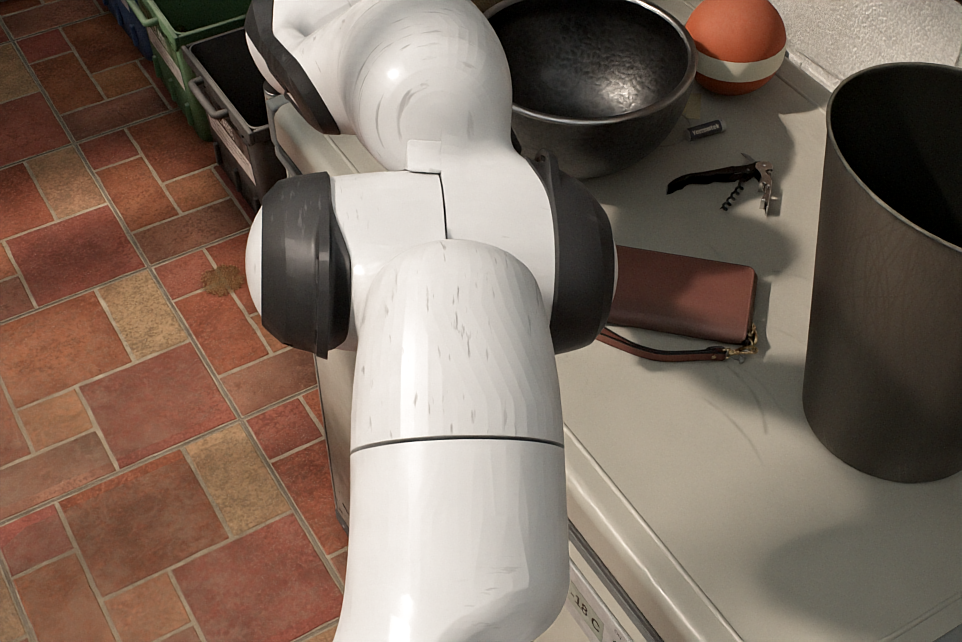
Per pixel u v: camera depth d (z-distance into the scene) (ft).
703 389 3.969
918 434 3.519
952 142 3.588
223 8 9.628
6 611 6.581
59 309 8.044
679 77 4.632
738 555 3.558
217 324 7.964
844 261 3.338
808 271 4.328
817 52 5.416
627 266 4.240
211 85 8.061
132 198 8.764
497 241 2.357
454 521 1.957
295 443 7.333
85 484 7.132
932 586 3.494
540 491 2.025
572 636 4.252
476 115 2.444
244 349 7.823
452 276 2.072
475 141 2.462
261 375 7.681
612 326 4.149
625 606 3.721
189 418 7.453
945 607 3.449
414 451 1.993
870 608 3.446
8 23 10.182
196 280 8.227
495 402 2.012
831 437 3.751
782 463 3.776
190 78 8.728
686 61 4.569
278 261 2.306
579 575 3.934
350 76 2.551
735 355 4.066
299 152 4.827
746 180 4.630
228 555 6.818
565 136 4.233
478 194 2.397
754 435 3.847
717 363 4.042
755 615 3.429
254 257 2.371
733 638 3.382
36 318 7.990
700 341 4.106
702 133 4.776
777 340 4.111
